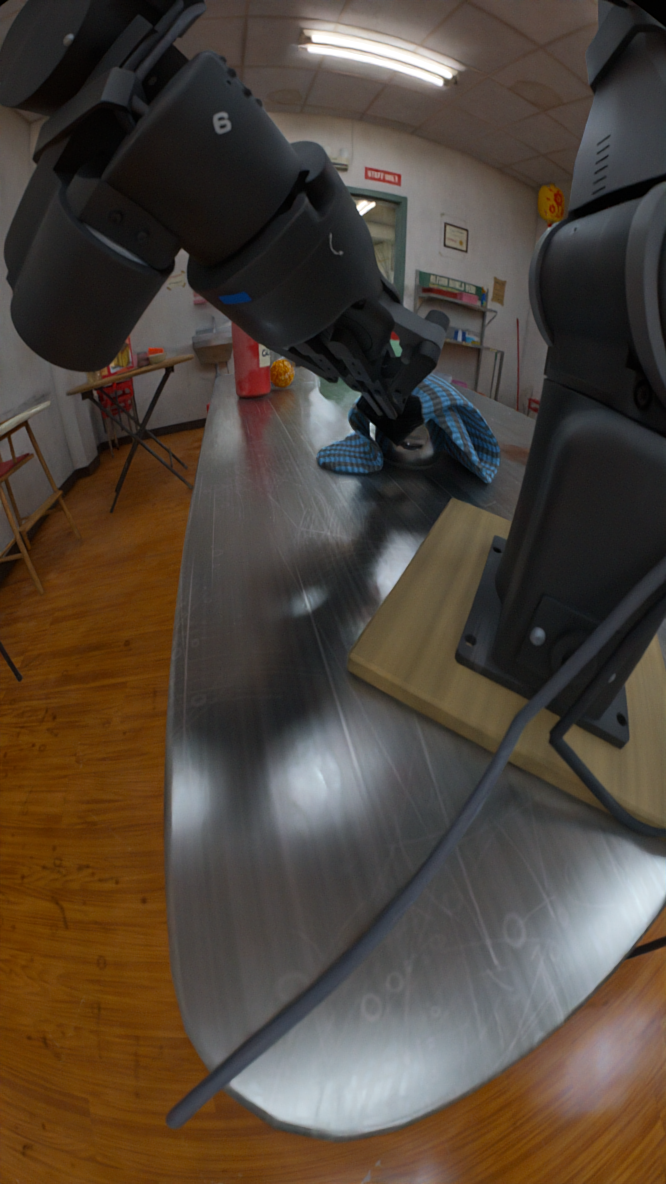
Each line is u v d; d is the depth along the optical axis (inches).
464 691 4.35
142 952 20.72
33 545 68.77
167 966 20.31
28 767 31.07
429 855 3.08
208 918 2.80
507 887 2.90
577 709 3.02
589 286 2.36
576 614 3.25
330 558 7.16
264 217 3.09
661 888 2.30
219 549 7.44
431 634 5.10
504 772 3.88
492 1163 7.41
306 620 5.87
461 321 124.00
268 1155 9.96
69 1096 9.48
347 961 2.43
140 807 30.28
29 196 1.97
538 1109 9.77
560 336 3.59
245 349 17.95
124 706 38.79
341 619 5.89
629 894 2.43
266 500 9.11
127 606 52.01
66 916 21.13
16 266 2.60
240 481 10.11
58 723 35.99
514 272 110.57
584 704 2.97
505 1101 11.29
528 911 2.67
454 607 5.53
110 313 3.42
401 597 5.70
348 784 3.91
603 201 2.15
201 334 108.00
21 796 28.36
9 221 37.24
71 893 22.80
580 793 3.36
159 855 27.18
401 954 2.58
